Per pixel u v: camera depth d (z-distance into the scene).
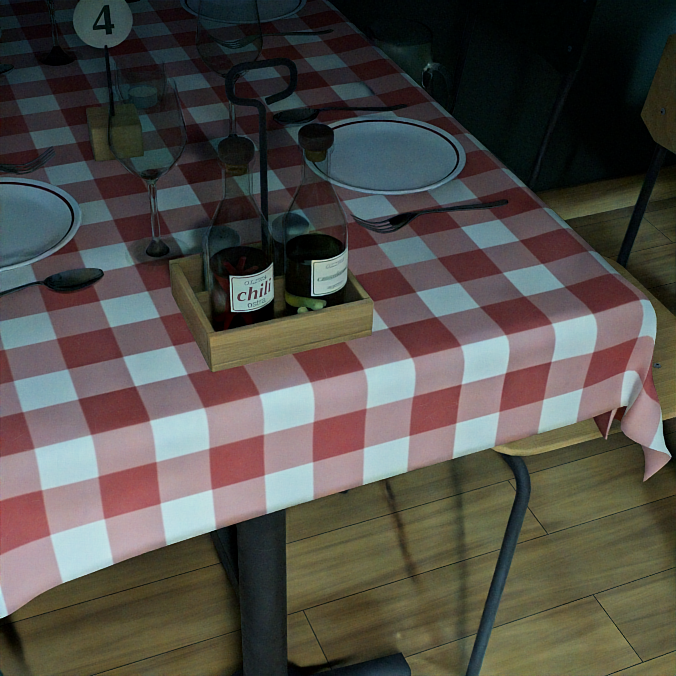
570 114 2.580
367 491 1.996
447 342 1.098
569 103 2.561
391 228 1.269
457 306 1.152
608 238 2.686
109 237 1.240
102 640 1.728
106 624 1.752
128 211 1.285
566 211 2.732
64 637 1.731
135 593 1.802
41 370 1.054
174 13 1.758
